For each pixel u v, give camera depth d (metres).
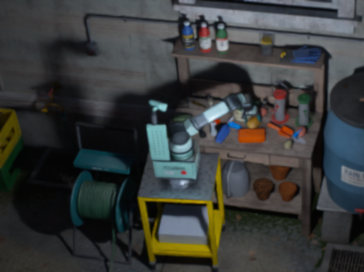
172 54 6.051
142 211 5.945
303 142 6.020
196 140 5.839
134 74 6.575
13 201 6.975
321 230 6.530
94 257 6.473
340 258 6.273
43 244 6.628
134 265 6.422
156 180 5.933
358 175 5.768
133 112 6.819
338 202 6.096
